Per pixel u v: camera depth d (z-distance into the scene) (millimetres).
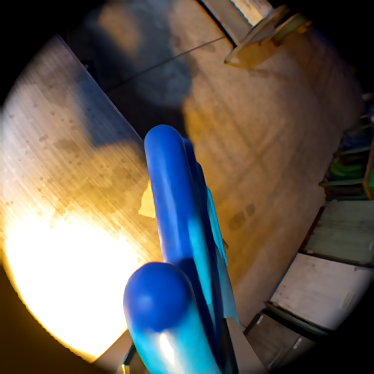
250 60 1599
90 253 186
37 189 168
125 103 1068
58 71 181
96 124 198
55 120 179
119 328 191
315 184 1907
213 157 1324
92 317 179
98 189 195
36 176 168
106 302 188
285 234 1620
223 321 73
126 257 202
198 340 51
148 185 219
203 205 119
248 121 1510
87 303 179
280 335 1093
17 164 160
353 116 2692
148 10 1173
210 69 1376
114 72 1048
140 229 212
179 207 87
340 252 1315
